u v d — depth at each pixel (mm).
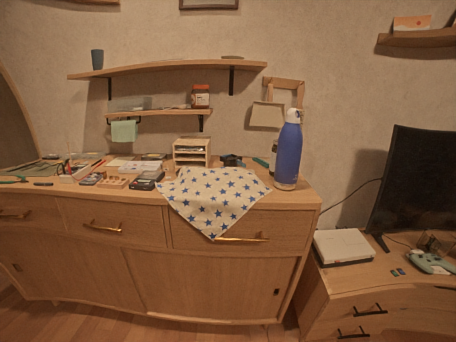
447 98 799
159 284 722
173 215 567
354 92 807
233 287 720
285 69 783
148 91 814
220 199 542
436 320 795
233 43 742
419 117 836
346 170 956
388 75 763
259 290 730
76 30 687
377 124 861
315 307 691
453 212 797
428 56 729
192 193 549
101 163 763
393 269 682
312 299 734
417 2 661
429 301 726
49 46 709
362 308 641
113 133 751
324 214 1052
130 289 719
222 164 808
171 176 677
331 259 713
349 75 778
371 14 670
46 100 797
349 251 744
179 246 610
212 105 845
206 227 558
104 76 703
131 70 657
